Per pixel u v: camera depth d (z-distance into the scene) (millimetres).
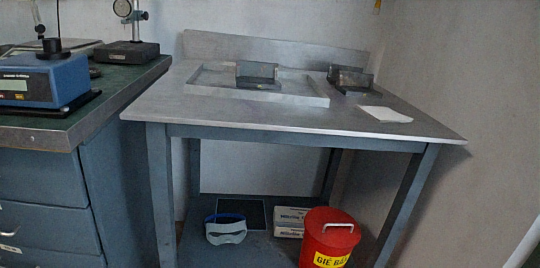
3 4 832
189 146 1188
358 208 1209
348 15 1009
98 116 468
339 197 1407
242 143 1208
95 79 613
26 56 424
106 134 532
